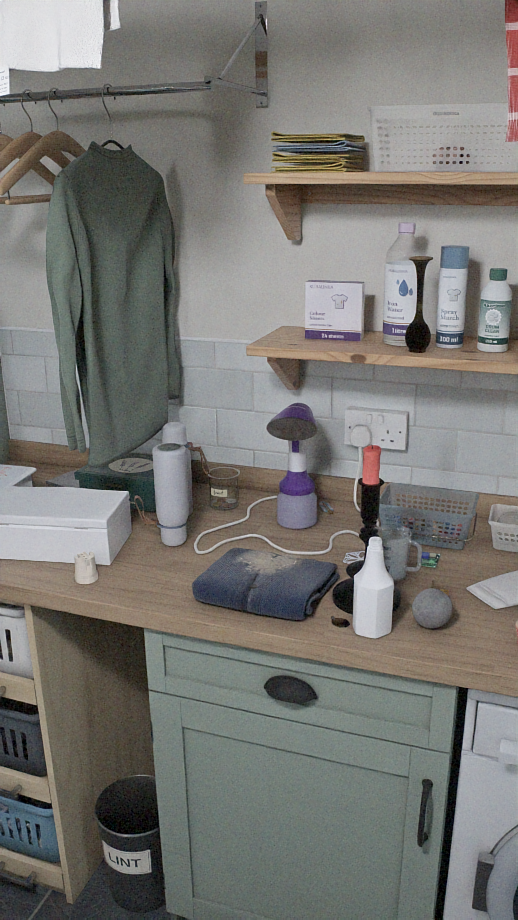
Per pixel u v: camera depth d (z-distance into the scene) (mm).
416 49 1617
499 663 1322
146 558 1701
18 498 1751
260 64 1726
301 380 1939
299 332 1821
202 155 1841
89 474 1951
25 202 1538
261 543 1765
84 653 1868
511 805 1423
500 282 1570
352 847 1551
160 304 1824
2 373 2228
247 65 1741
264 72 1729
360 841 1540
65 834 1860
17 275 2112
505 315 1580
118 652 2032
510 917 1455
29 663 1769
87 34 951
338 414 1935
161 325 1846
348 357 1620
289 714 1486
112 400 1718
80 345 1585
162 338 1858
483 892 1474
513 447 1818
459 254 1578
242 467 2052
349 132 1716
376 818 1508
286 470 2025
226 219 1871
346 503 1973
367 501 1444
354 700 1436
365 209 1758
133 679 2130
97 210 1578
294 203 1737
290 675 1465
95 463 1634
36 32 975
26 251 2079
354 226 1778
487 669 1306
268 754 1544
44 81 1910
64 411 1560
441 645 1376
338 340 1731
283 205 1668
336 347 1662
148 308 1782
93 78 1867
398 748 1428
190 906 1757
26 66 980
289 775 1544
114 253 1648
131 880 1857
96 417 1608
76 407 1537
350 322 1709
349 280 1821
